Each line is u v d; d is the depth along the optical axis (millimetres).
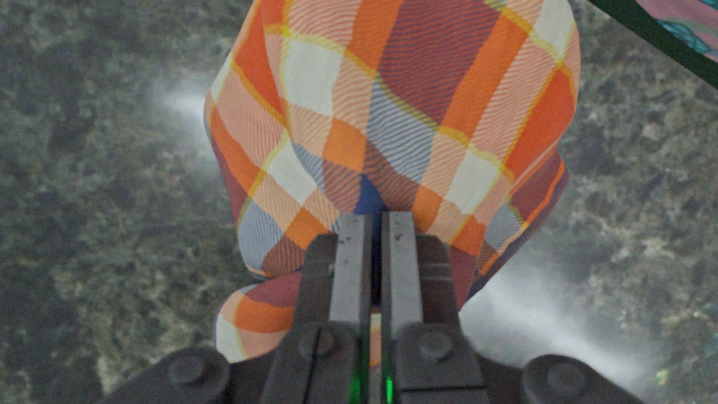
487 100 146
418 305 98
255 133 161
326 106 125
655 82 224
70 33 212
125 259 222
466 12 139
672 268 232
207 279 224
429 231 145
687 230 231
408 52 138
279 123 156
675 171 228
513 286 230
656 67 223
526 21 142
